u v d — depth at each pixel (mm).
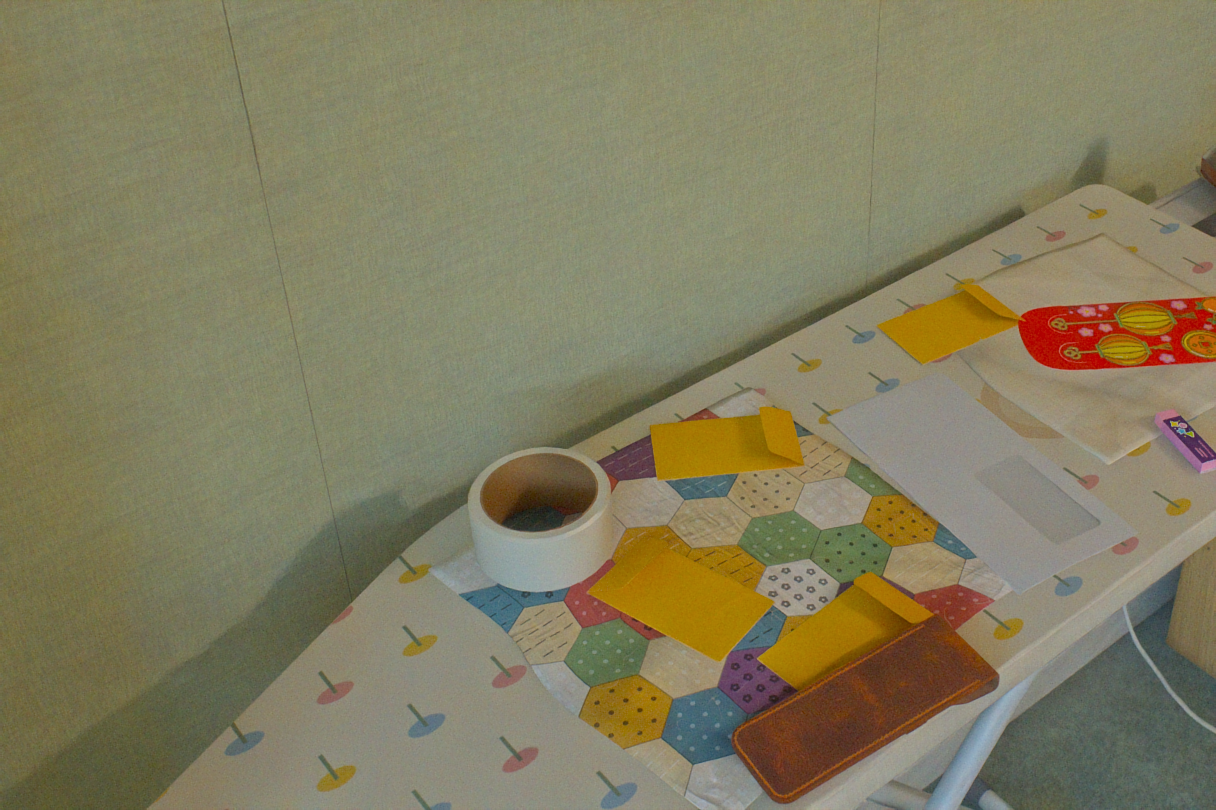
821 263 1341
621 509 1075
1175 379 1198
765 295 1309
